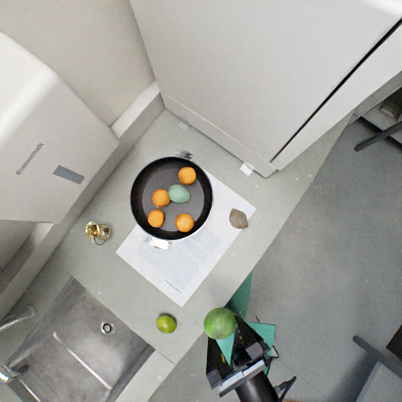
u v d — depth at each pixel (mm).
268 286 1535
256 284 1541
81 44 410
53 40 363
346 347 1438
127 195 753
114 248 728
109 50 475
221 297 690
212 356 373
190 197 736
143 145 777
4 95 279
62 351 881
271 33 256
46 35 350
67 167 440
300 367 1433
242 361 597
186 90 554
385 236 1543
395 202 1578
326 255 1546
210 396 1430
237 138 609
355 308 1476
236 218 693
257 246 709
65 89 318
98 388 846
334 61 234
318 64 251
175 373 1465
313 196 1616
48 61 378
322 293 1506
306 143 416
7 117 278
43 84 287
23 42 331
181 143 772
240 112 481
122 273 714
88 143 452
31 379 721
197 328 678
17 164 327
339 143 1670
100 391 840
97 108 574
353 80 240
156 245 683
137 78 629
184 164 739
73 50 404
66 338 914
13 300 687
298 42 243
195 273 704
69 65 418
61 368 816
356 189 1608
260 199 731
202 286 698
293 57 266
